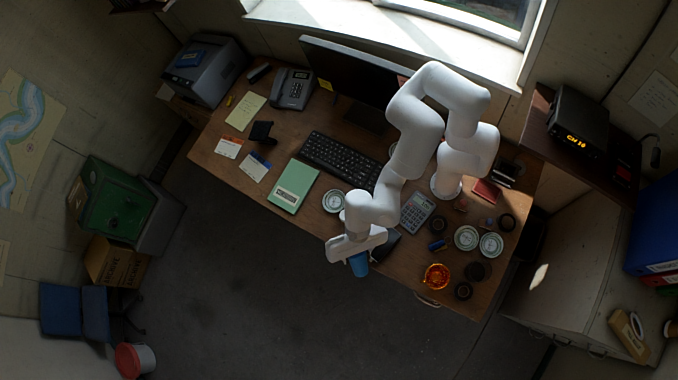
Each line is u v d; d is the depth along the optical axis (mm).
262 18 1155
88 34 1190
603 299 647
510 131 1068
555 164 681
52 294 1461
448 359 1576
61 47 1054
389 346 1675
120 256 1870
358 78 1034
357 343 1719
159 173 2343
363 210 777
